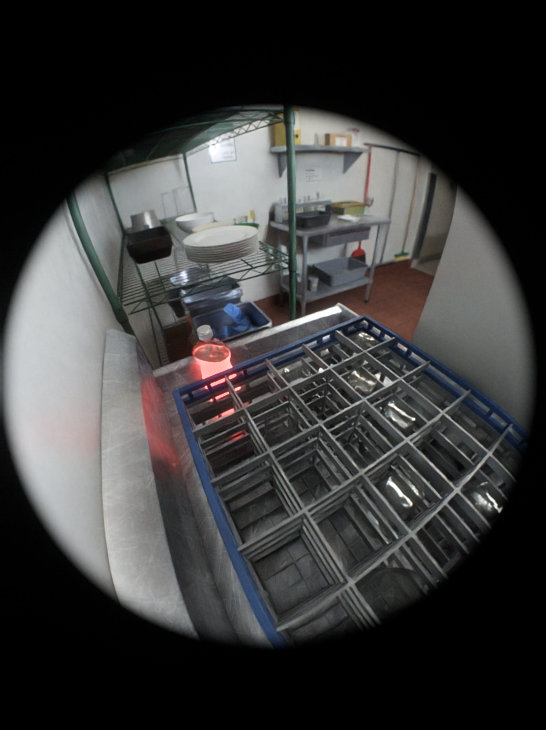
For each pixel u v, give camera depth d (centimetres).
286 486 33.1
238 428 44.2
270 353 50.9
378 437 40.8
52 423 22.6
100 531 22.9
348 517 42.0
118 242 132.5
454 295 55.3
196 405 48.9
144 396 46.7
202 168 164.1
